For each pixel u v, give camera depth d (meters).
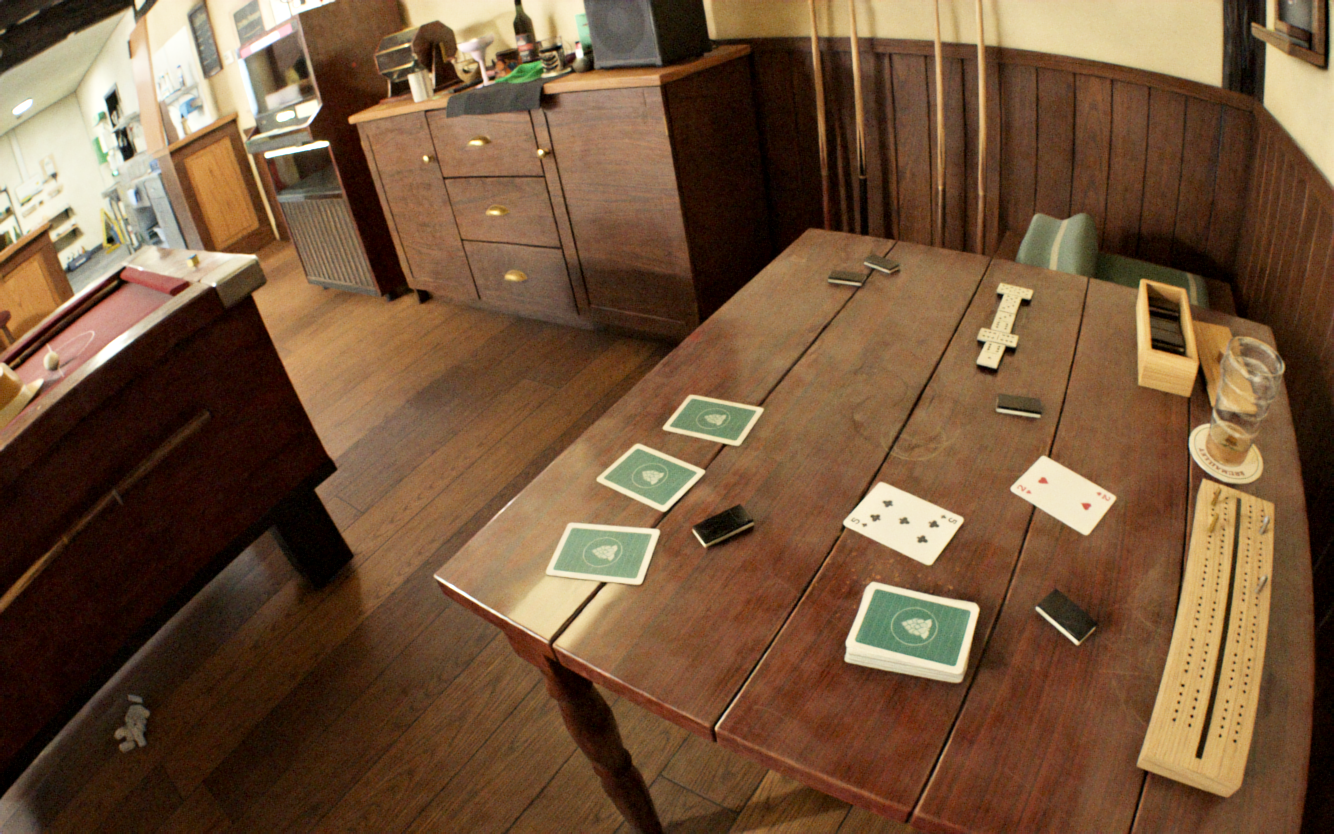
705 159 1.876
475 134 2.105
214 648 1.521
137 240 5.454
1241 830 0.288
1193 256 1.483
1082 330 0.763
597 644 0.536
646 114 1.723
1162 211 1.477
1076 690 0.420
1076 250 1.319
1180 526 0.506
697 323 2.070
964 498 0.591
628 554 0.606
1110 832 0.329
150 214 5.173
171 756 1.246
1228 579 0.427
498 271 2.462
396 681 1.399
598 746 0.796
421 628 1.514
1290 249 0.894
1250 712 0.336
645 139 1.776
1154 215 1.500
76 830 1.039
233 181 4.134
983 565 0.529
